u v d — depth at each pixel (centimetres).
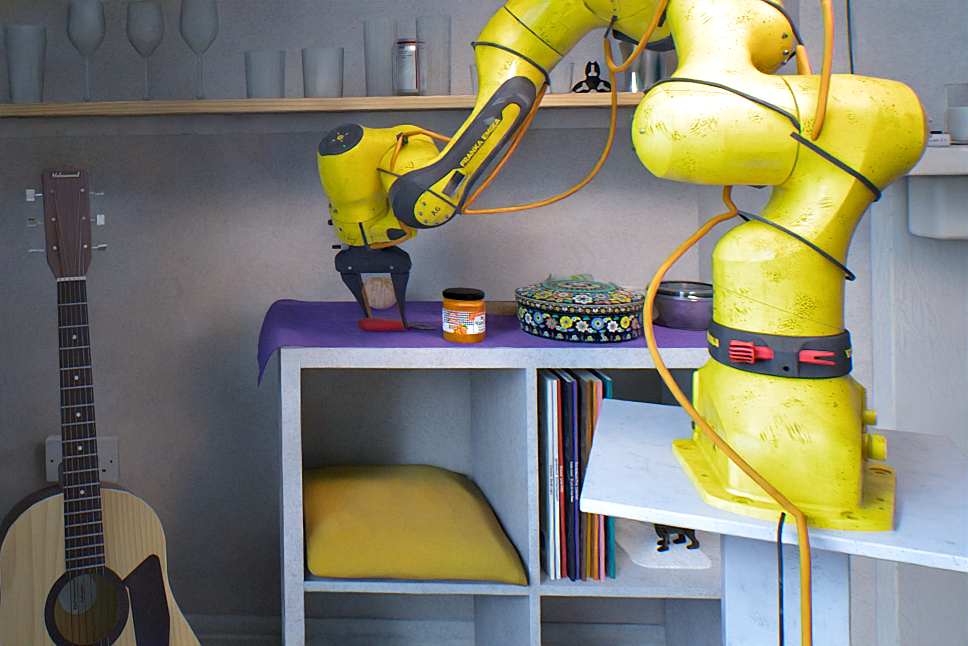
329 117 184.2
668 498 84.0
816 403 83.0
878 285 143.7
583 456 144.8
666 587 142.2
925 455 93.6
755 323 88.2
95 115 174.5
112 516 139.0
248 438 187.6
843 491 78.8
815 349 85.5
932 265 140.4
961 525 77.6
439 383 184.9
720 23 96.4
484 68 127.6
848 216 86.2
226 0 187.5
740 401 85.7
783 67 151.0
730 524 79.0
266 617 186.9
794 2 147.6
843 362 85.8
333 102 158.4
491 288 184.1
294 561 145.6
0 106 162.3
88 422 140.4
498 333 152.8
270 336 158.3
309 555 144.9
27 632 132.3
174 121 186.4
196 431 188.3
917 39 145.1
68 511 136.4
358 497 160.0
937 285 140.3
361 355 144.8
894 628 141.4
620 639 181.3
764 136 86.9
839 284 87.1
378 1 185.5
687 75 92.5
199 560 188.3
